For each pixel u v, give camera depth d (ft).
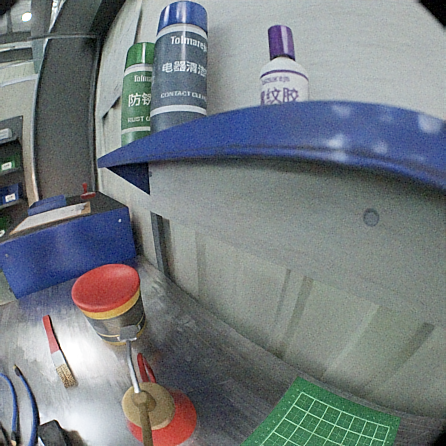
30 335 0.686
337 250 0.493
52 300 1.071
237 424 0.493
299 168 0.521
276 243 0.657
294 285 0.765
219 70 0.599
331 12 0.212
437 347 0.268
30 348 0.597
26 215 1.723
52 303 1.041
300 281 0.738
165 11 0.343
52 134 2.706
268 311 0.985
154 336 0.967
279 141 0.203
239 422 0.502
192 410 0.433
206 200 0.874
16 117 1.890
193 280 1.397
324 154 0.169
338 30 0.242
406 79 0.184
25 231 1.140
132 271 1.018
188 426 0.365
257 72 0.497
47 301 1.043
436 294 0.246
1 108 1.440
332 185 0.460
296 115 0.176
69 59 2.124
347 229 0.457
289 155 0.200
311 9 0.246
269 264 0.905
